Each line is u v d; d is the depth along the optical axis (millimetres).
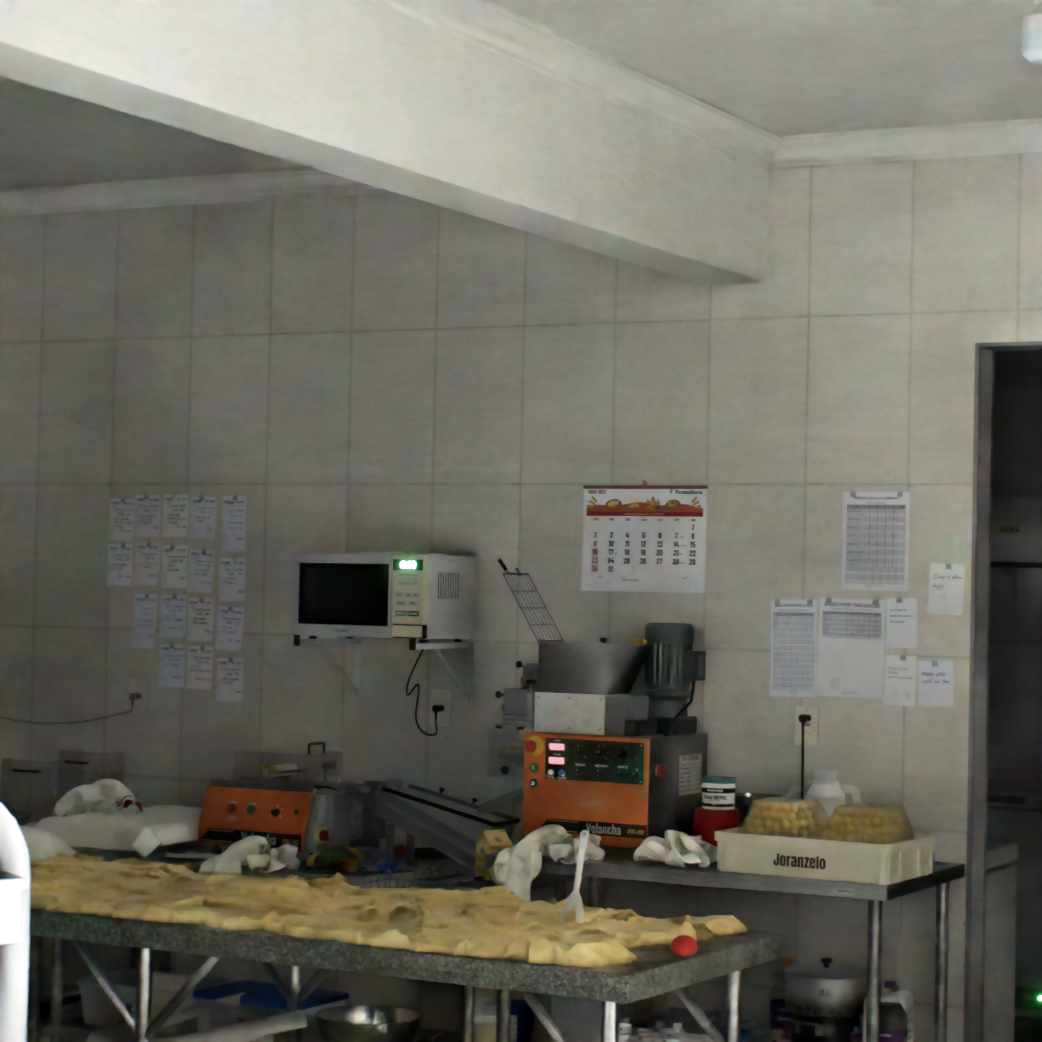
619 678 7440
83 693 8811
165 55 4867
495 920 5730
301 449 8424
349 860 7549
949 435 7372
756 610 7636
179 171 8486
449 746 8118
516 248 8068
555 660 7480
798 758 7556
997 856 7744
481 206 6234
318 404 8398
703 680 7710
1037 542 9625
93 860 6753
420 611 7759
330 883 6385
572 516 7940
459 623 7965
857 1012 7178
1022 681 9914
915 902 7369
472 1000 7292
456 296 8166
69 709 8837
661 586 7779
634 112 6796
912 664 7399
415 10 5708
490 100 6059
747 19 6037
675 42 6309
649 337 7837
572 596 7930
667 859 6994
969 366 7351
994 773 9953
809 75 6677
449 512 8149
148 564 8699
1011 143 7291
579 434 7939
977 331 7343
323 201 8418
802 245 7609
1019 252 7293
